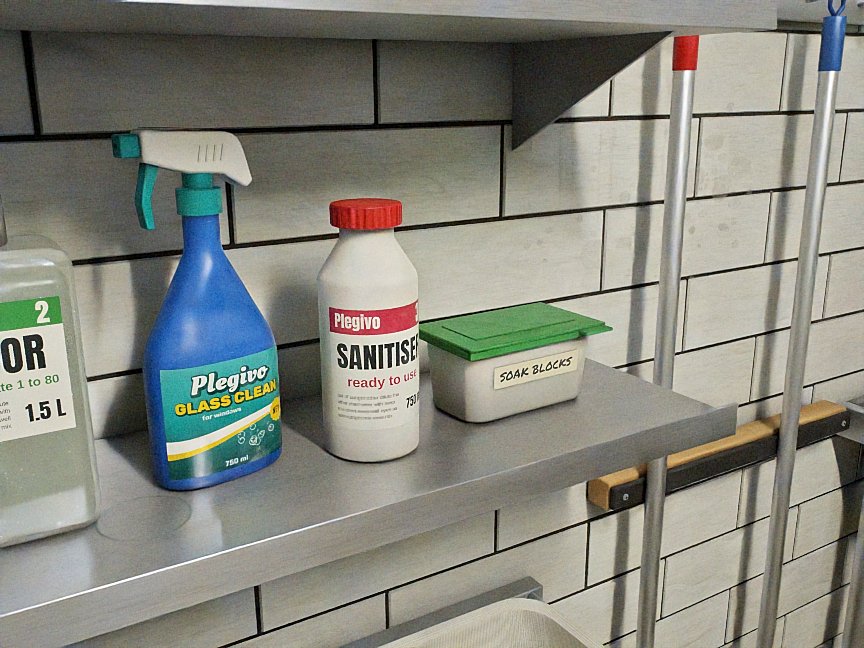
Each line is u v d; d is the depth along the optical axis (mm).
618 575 1168
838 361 1325
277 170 774
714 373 1172
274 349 669
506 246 932
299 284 812
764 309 1198
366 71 798
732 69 1053
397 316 664
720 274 1133
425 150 851
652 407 806
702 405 810
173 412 621
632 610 1198
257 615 876
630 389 854
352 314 656
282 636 895
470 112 868
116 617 510
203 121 729
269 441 676
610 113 970
